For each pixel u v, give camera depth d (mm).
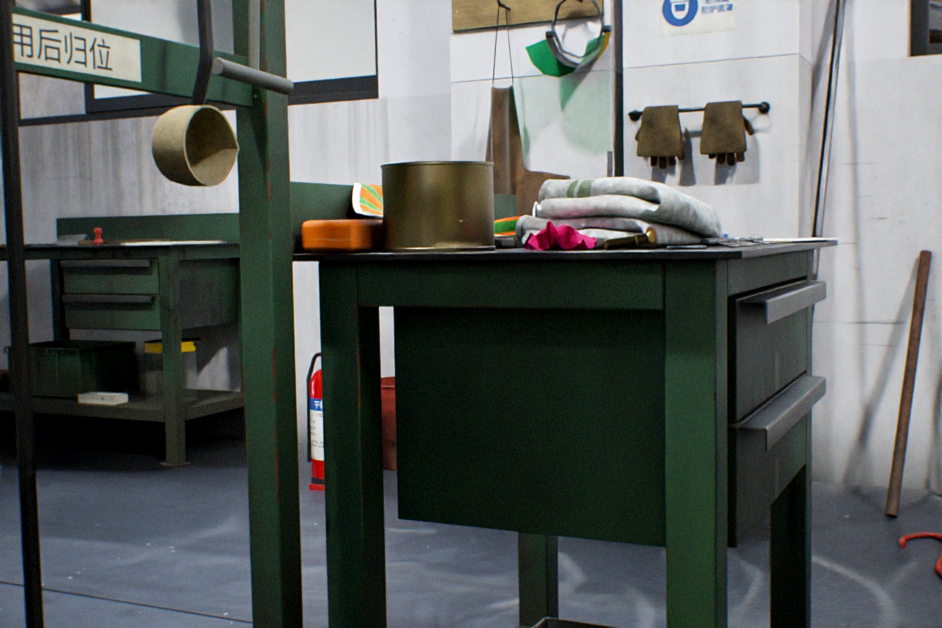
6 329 5124
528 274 1126
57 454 4305
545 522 1233
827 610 2396
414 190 1172
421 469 1296
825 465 3601
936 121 3387
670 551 1083
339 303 1224
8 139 786
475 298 1153
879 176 3468
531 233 1162
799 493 1567
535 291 1124
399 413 1303
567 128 3630
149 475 3892
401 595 2547
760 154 3374
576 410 1208
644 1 3492
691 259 1054
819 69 3521
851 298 3530
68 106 8125
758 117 3368
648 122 3417
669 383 1071
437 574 2699
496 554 2858
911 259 3446
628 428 1184
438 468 1286
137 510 3392
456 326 1263
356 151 4263
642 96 3516
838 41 3394
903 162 3435
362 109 4239
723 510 1088
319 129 4327
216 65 1003
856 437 3554
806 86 3442
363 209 1314
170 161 950
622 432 1188
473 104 3767
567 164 3639
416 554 2871
